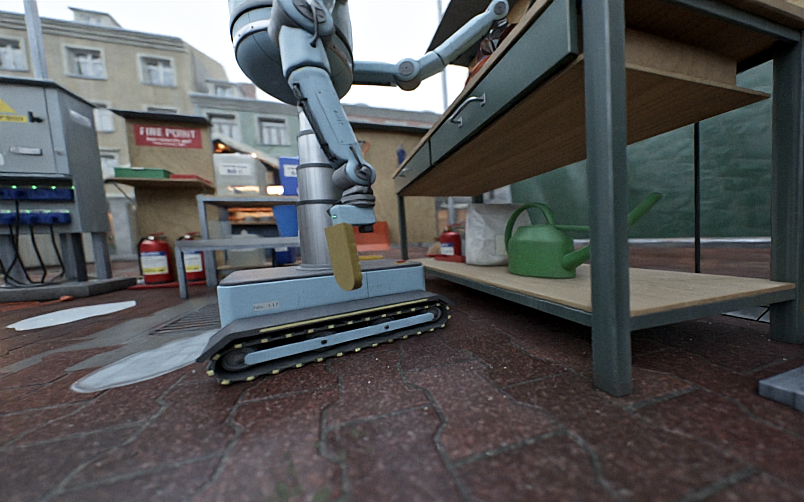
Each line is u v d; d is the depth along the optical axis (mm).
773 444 280
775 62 501
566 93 461
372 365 496
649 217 2093
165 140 1773
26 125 1340
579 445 289
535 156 825
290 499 241
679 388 385
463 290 1164
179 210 1811
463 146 717
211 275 1540
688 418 323
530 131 624
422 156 981
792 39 467
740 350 494
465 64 1639
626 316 366
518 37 462
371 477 260
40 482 270
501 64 511
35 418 377
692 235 1868
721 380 399
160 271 1642
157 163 1766
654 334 587
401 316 805
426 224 2340
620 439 294
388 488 248
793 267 502
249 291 527
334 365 503
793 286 499
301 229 694
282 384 441
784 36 459
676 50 450
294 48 411
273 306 550
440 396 389
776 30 451
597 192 367
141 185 1701
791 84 486
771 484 236
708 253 2369
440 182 1148
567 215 2839
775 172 512
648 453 274
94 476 275
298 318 504
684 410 338
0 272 3964
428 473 262
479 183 1205
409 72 866
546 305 482
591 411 342
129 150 1721
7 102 1317
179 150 1798
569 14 367
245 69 653
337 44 632
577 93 463
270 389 427
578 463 266
